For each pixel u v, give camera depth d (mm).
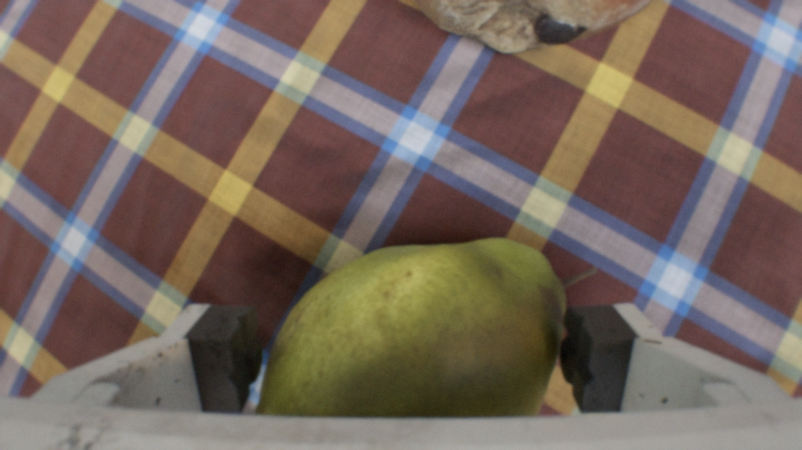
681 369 79
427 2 146
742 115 150
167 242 168
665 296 146
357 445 51
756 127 149
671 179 150
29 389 168
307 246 162
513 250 125
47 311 171
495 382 85
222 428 53
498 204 156
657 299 146
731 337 142
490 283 96
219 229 166
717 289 144
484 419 56
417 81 165
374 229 160
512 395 86
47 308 171
